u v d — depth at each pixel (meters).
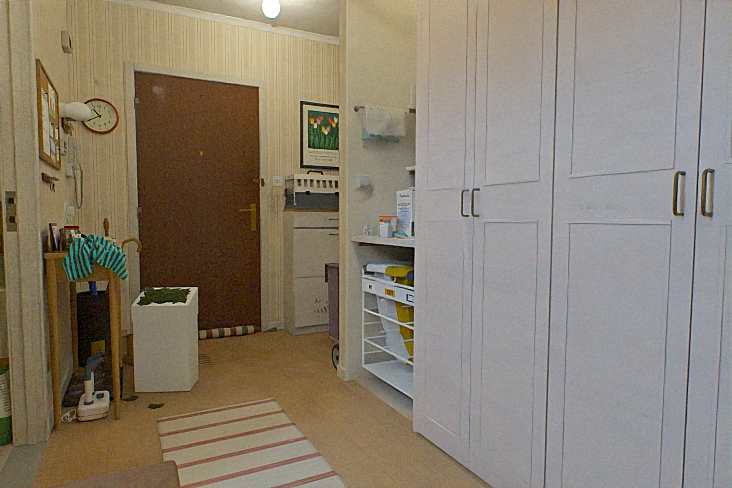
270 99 3.929
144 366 2.571
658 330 1.127
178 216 3.649
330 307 3.122
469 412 1.771
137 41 3.448
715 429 1.019
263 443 1.998
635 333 1.179
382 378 2.554
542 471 1.460
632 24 1.165
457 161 1.796
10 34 1.869
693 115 1.045
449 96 1.830
